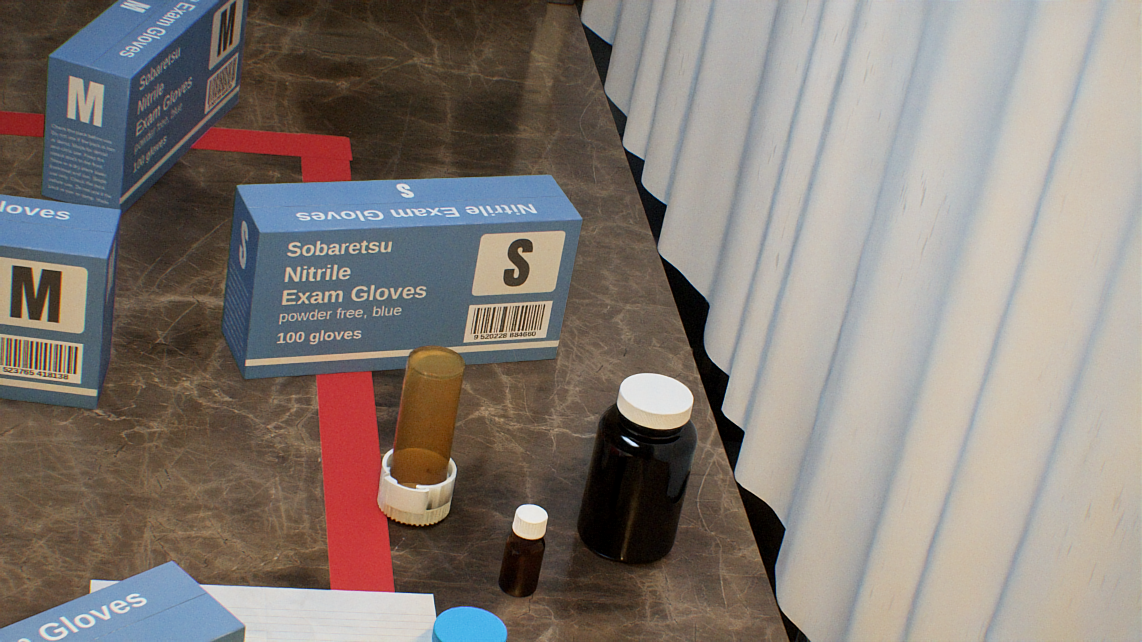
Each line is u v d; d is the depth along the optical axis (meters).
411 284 1.632
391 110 2.020
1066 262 1.129
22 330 1.533
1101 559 1.077
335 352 1.642
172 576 1.238
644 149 2.014
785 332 1.547
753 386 1.659
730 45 1.751
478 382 1.675
